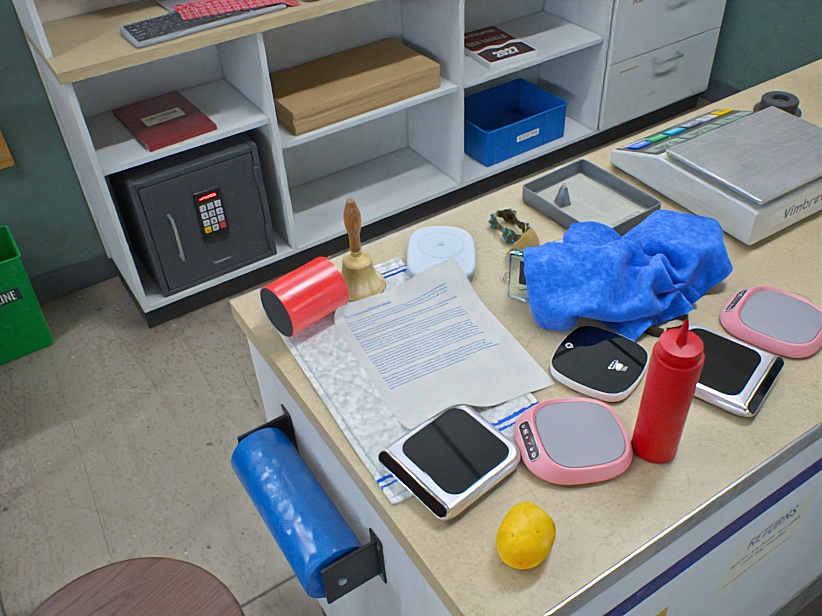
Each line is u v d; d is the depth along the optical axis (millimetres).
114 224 2252
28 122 2336
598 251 1106
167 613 1014
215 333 2524
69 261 2650
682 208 1342
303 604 1803
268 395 1285
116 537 1960
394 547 976
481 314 1154
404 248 1288
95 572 1061
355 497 1048
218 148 2369
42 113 2344
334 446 994
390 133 3089
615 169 1447
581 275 1098
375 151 3096
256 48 2220
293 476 1111
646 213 1292
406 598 1025
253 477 1128
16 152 2363
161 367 2415
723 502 921
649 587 1021
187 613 1012
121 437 2208
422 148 3081
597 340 1079
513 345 1102
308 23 2641
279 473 1114
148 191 2267
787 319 1091
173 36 2059
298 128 2448
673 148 1320
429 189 2924
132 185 2229
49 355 2478
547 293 1099
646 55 3102
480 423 965
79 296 2698
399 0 2787
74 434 2223
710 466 932
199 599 1025
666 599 1108
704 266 1156
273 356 1106
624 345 1069
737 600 1361
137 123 2322
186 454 2152
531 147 3103
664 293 1132
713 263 1153
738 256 1235
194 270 2504
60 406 2308
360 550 1024
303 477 1115
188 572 1055
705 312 1139
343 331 1134
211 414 2260
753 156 1290
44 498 2059
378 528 1007
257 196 2484
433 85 2662
